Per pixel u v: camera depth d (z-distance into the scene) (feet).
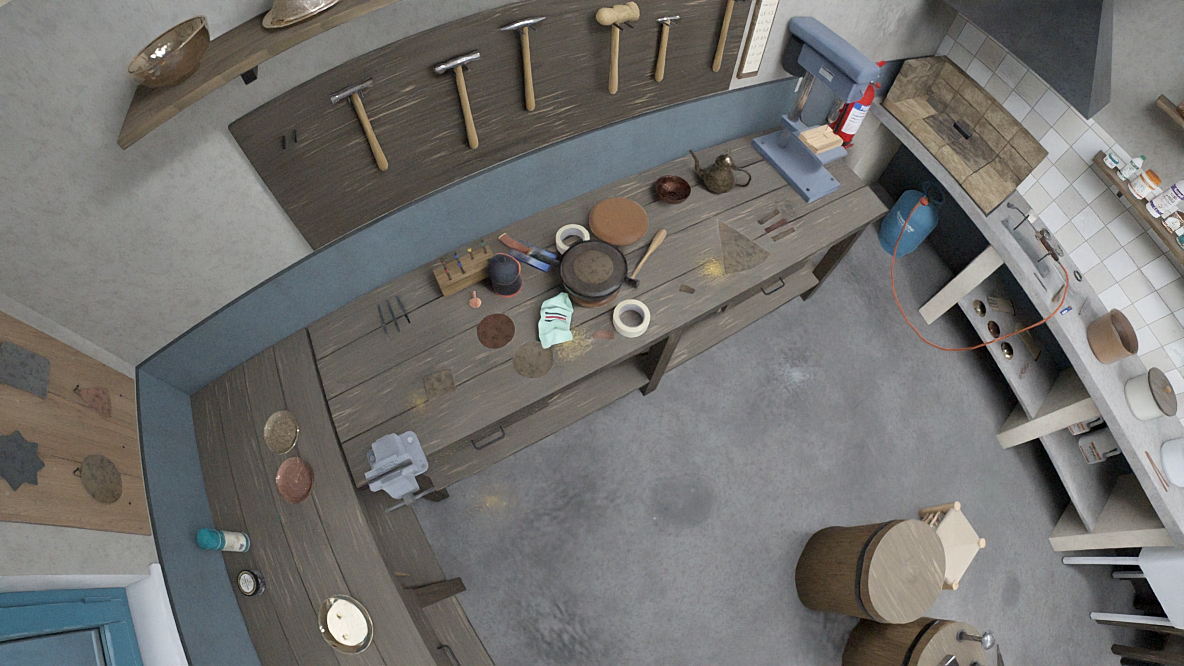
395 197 3.971
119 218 2.309
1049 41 3.423
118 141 1.506
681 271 5.045
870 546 4.539
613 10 3.175
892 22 4.990
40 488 1.753
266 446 4.128
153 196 2.411
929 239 8.795
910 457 6.780
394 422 4.307
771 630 5.697
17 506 1.533
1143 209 3.618
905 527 4.450
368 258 4.516
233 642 2.972
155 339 3.399
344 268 4.424
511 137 4.109
